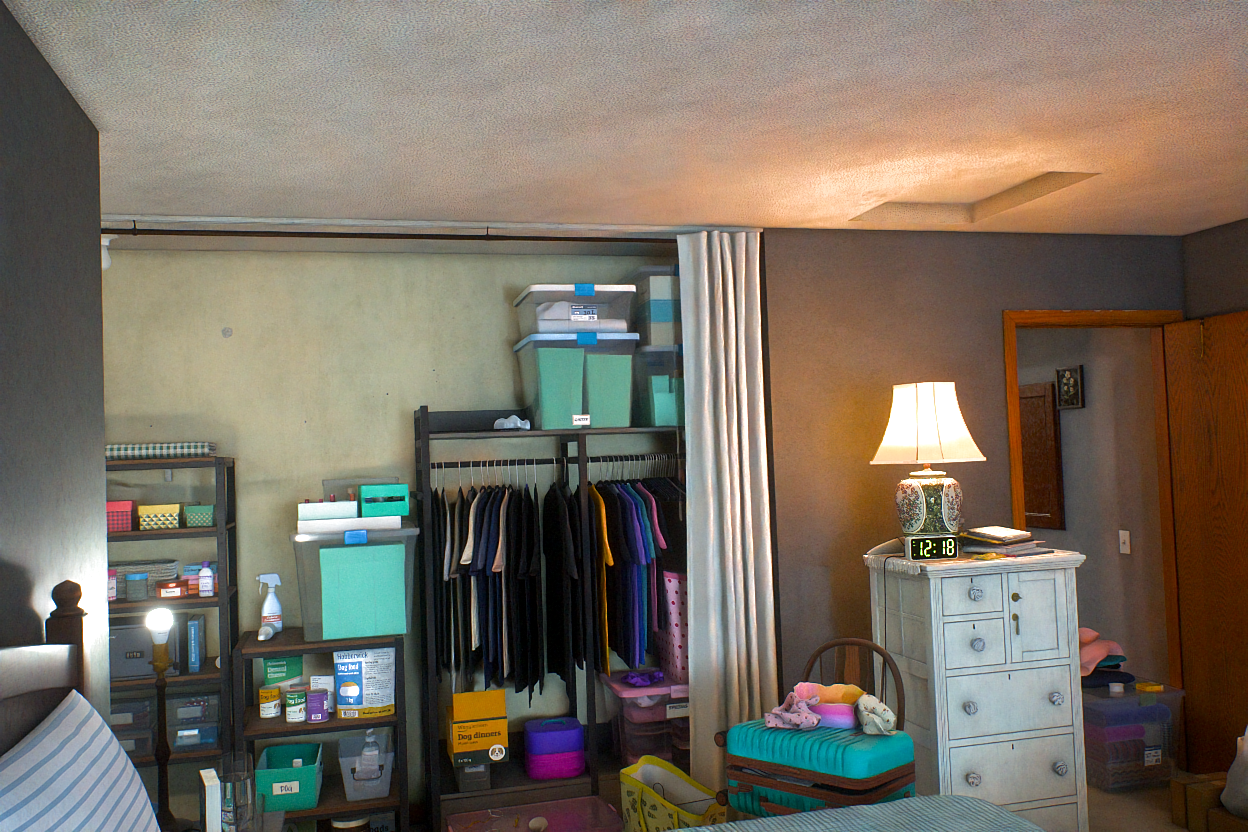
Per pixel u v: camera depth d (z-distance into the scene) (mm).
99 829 1672
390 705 3971
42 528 2195
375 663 3975
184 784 4280
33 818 1518
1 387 1958
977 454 3710
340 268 4529
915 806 2565
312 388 4477
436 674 4245
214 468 4363
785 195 3815
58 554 2311
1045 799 3567
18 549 2032
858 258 4453
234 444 4387
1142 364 5142
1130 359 5220
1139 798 4480
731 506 4260
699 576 4235
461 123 2866
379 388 4548
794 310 4367
